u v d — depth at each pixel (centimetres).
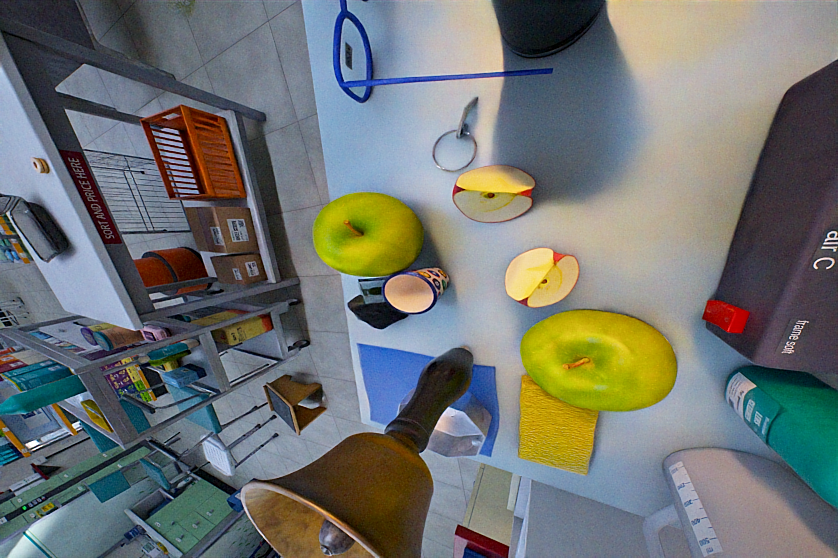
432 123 23.2
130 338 132.7
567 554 29.6
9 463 457.6
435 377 22.4
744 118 16.2
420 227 23.0
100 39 152.0
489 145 22.1
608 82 18.0
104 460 417.3
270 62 116.3
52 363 98.3
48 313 412.5
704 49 15.8
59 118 76.5
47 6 103.6
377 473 12.7
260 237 135.4
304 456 243.6
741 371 20.2
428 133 23.6
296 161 129.7
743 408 19.2
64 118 77.2
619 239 20.9
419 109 23.2
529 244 23.6
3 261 228.8
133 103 160.7
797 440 15.1
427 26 20.8
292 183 135.5
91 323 346.8
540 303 20.7
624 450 27.2
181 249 188.2
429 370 23.5
